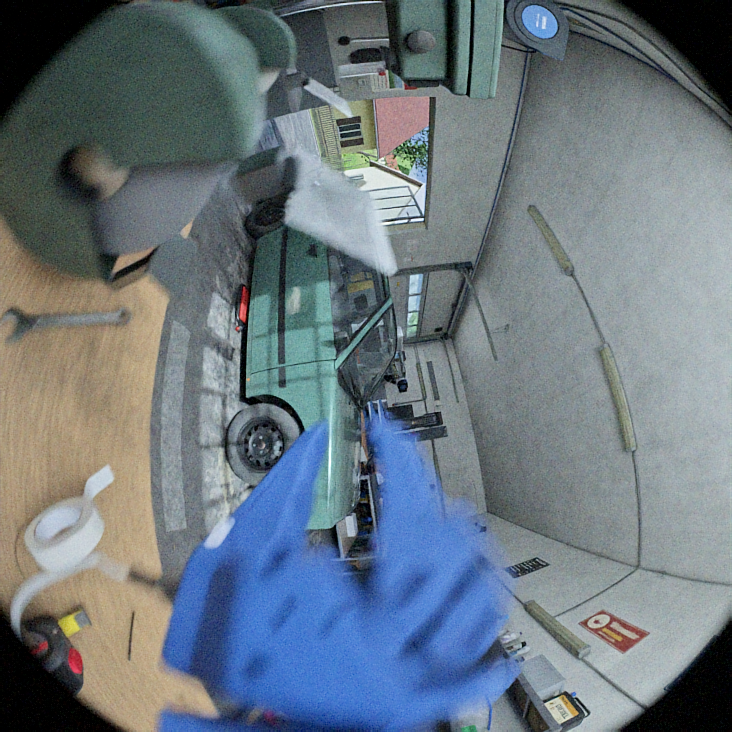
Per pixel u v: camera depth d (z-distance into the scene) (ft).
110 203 0.309
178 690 0.322
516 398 17.362
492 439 22.796
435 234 16.791
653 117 2.364
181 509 3.890
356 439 8.498
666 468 5.024
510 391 18.231
